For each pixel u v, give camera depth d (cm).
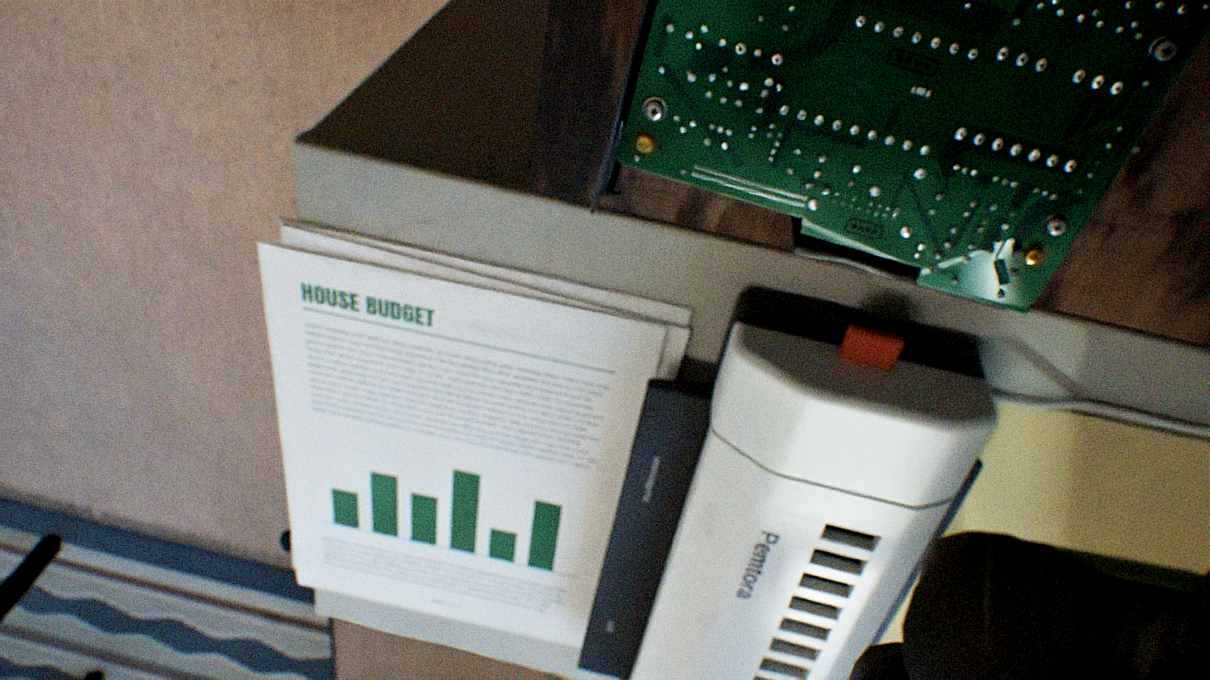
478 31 58.4
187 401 160.8
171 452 169.8
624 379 46.8
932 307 42.0
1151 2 22.0
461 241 44.3
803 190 26.4
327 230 45.0
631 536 49.6
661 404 43.7
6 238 145.7
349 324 47.8
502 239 43.9
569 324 45.3
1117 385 42.8
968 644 5.4
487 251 44.4
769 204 26.9
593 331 45.3
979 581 5.6
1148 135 33.9
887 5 23.1
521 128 48.0
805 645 47.4
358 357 49.1
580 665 57.4
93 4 119.1
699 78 25.0
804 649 47.4
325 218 44.9
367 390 50.4
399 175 42.8
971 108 24.2
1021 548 5.8
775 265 42.1
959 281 27.3
